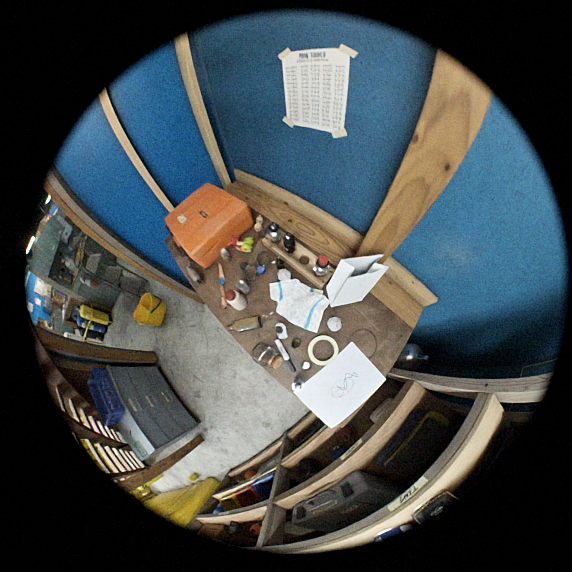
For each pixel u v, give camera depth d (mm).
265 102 337
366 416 691
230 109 422
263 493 387
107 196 343
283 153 527
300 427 970
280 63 169
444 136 104
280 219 756
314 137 389
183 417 902
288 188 697
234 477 692
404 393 449
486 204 170
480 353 408
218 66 185
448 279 412
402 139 234
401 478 241
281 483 399
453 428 295
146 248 748
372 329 560
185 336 1382
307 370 516
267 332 568
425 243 410
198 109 386
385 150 290
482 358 403
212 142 602
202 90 334
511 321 207
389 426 391
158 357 1278
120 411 392
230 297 504
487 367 379
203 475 707
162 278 911
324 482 297
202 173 769
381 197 419
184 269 672
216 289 632
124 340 1310
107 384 448
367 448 360
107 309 1379
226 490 414
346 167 418
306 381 501
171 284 1014
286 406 1156
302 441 803
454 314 470
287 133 429
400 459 254
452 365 671
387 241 371
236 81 266
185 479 593
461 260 328
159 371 1188
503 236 164
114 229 479
